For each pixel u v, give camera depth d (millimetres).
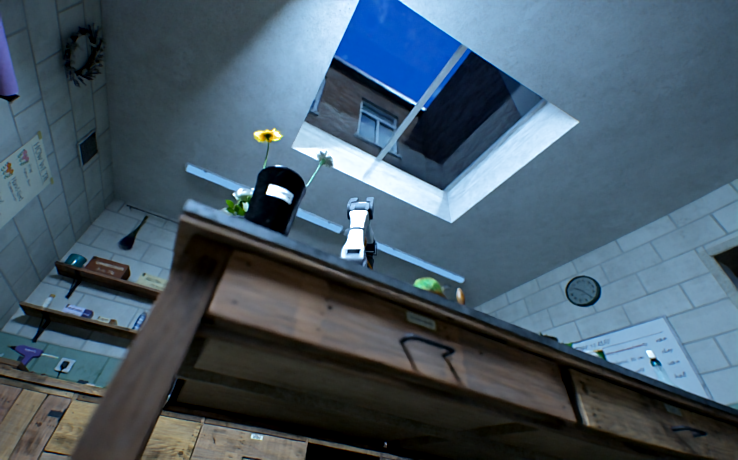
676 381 2204
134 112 2402
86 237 2832
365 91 7618
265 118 2324
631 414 879
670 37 1742
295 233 3294
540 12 1712
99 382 2335
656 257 2595
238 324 541
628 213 2673
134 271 2852
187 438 1908
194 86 2199
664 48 1783
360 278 684
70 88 1928
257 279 590
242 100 2238
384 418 983
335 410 929
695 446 933
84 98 2092
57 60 1740
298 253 645
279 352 568
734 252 2244
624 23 1716
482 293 3797
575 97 2018
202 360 743
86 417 1763
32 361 2234
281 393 887
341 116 6447
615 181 2452
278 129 2381
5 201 1787
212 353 700
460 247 3204
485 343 774
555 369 839
